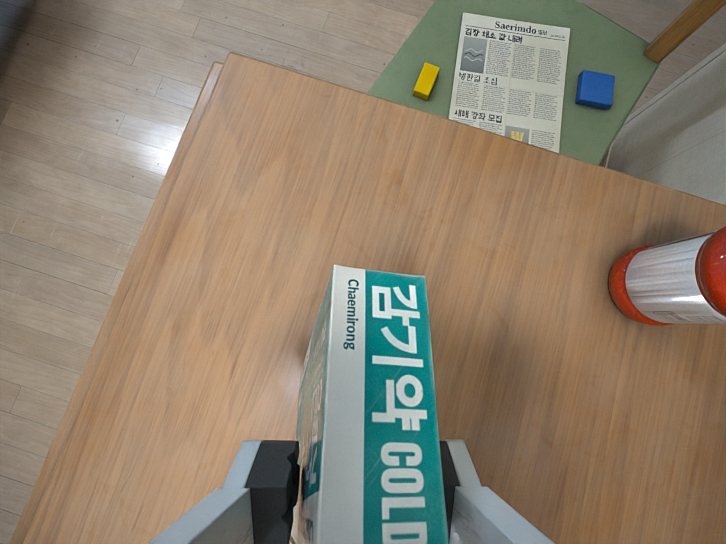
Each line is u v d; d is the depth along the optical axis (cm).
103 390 29.6
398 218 32.1
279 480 8.4
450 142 33.1
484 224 32.2
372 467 7.0
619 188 32.9
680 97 82.2
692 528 29.1
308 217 31.9
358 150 32.8
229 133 32.8
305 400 11.7
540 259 31.8
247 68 33.7
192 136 35.2
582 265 31.8
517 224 32.2
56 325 100.9
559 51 66.4
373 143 33.0
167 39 113.5
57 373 99.2
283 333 30.5
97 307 101.8
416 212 32.2
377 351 8.2
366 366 8.0
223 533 7.6
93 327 101.1
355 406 7.5
